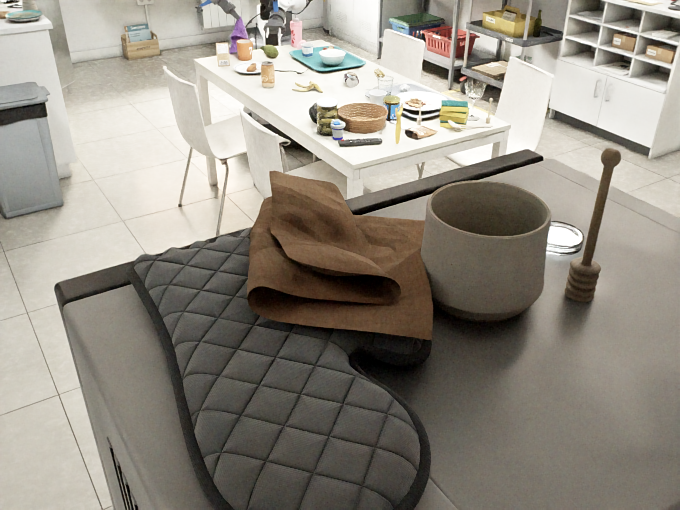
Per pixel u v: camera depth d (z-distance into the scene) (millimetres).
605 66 4535
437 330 446
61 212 3756
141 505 377
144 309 464
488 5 5666
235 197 3918
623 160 4381
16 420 2437
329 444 327
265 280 404
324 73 3477
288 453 322
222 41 6784
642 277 500
